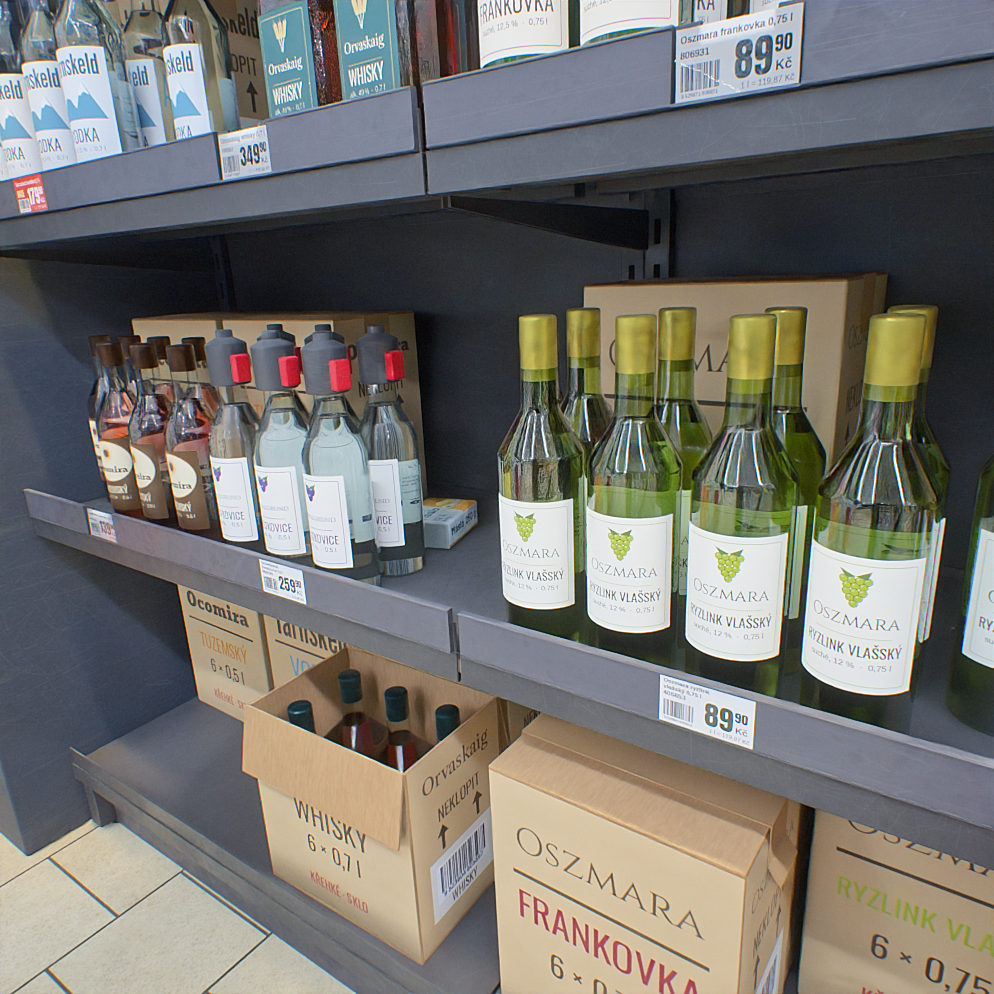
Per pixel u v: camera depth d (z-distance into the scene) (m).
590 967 0.700
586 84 0.468
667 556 0.578
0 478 1.129
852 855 0.725
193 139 0.695
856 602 0.481
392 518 0.833
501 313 1.033
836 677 0.502
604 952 0.683
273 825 0.968
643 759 0.702
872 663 0.488
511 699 0.656
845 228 0.763
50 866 1.224
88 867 1.218
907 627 0.480
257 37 1.071
